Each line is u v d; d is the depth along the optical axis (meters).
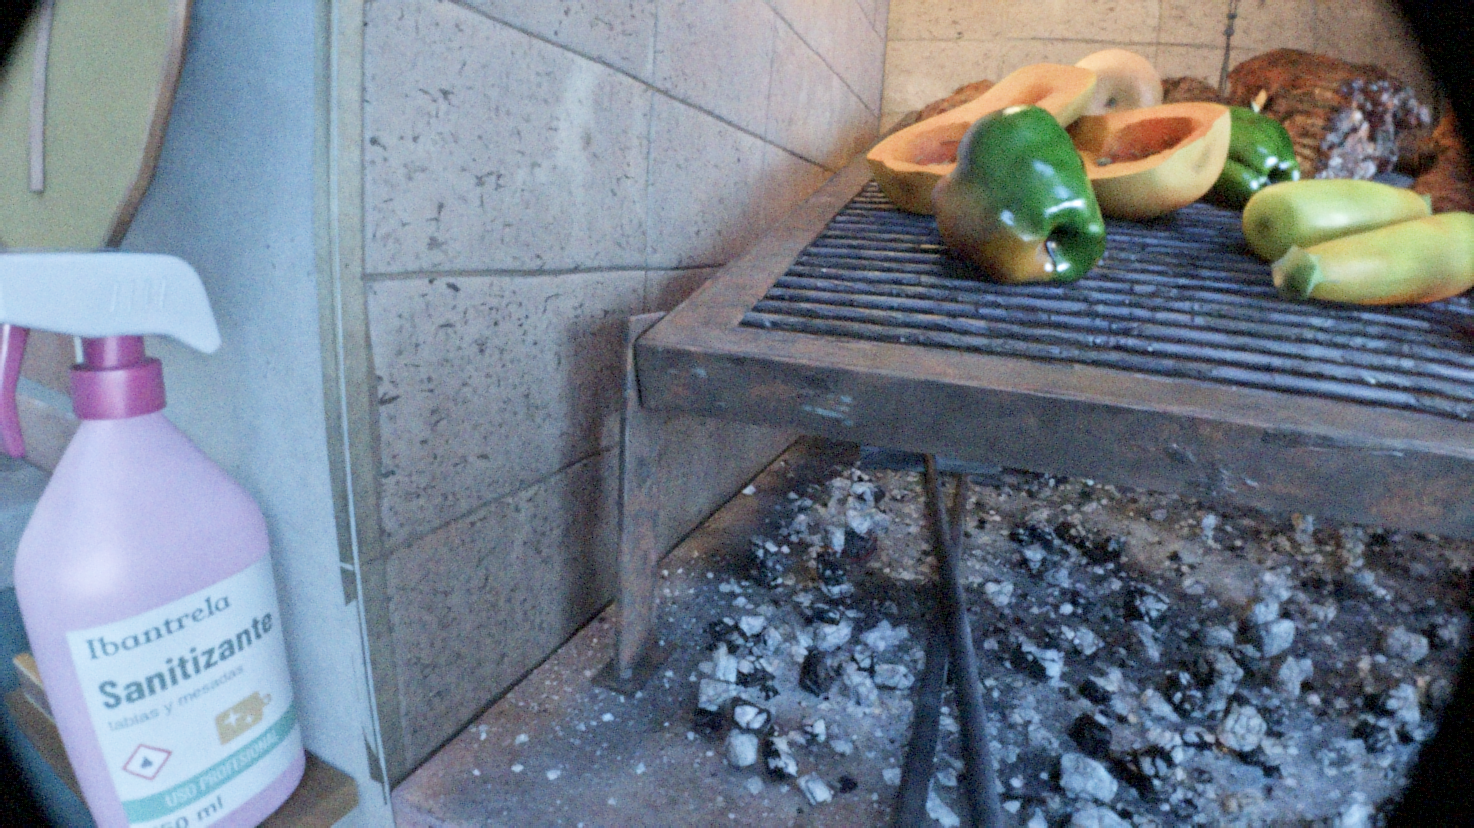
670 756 0.356
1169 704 0.387
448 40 0.285
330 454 0.274
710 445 0.643
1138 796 0.322
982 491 0.772
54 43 0.227
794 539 0.620
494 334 0.344
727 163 0.584
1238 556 0.615
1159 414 0.267
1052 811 0.317
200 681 0.248
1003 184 0.379
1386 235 0.332
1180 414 0.263
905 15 1.102
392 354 0.287
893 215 0.552
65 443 0.390
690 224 0.534
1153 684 0.415
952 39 1.083
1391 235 0.332
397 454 0.297
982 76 1.077
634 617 0.410
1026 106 0.387
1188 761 0.348
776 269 0.440
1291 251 0.337
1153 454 0.276
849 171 0.687
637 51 0.426
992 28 1.056
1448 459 0.224
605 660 0.434
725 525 0.655
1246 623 0.490
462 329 0.323
